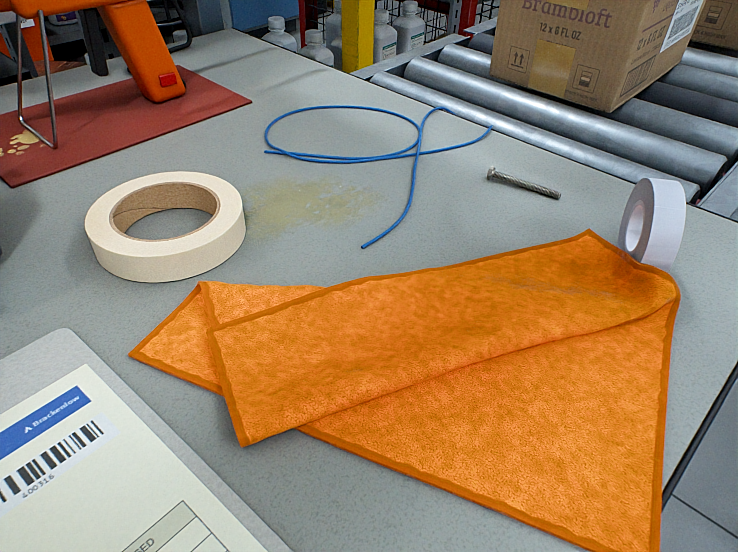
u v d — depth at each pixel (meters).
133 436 0.301
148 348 0.349
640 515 0.275
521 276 0.406
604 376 0.339
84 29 0.541
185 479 0.283
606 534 0.267
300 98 0.646
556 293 0.378
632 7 0.573
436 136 0.580
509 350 0.346
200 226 0.453
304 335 0.353
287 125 0.593
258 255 0.426
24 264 0.413
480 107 0.652
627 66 0.605
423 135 0.581
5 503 0.273
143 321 0.371
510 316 0.358
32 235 0.439
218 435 0.306
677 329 0.374
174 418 0.314
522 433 0.307
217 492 0.279
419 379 0.325
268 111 0.618
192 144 0.557
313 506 0.277
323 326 0.359
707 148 0.622
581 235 0.443
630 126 0.619
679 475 0.294
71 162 0.519
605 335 0.365
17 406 0.315
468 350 0.336
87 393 0.322
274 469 0.292
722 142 0.612
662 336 0.365
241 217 0.429
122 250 0.387
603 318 0.364
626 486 0.286
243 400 0.311
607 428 0.312
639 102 0.667
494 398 0.325
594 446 0.303
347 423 0.310
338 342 0.349
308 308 0.367
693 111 0.684
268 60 0.734
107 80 0.672
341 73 0.705
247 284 0.383
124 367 0.341
